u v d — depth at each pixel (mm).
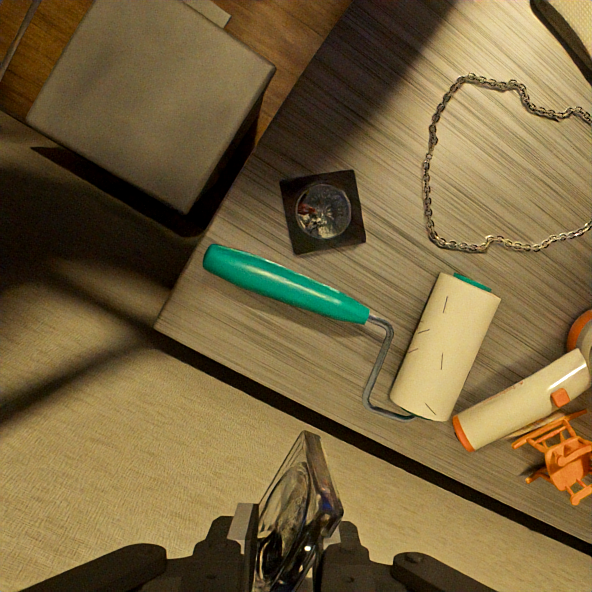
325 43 360
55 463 228
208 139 752
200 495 283
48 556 183
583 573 566
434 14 378
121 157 716
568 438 541
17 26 837
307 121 374
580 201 467
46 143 834
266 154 371
